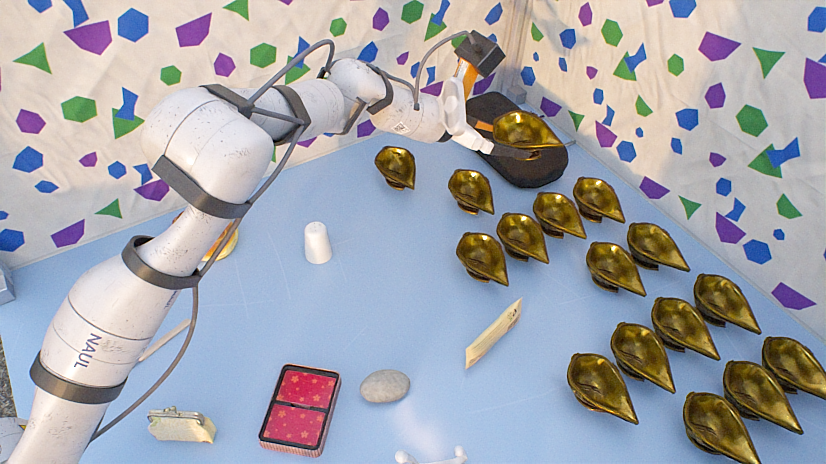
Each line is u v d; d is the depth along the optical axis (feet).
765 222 3.695
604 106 4.475
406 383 3.376
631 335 3.539
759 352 3.628
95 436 2.331
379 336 3.662
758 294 3.917
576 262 4.073
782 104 3.319
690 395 3.208
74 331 1.875
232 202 1.892
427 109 2.999
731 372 3.359
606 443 3.238
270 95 2.221
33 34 3.105
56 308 3.762
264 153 1.880
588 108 4.628
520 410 3.357
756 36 3.296
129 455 3.156
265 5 3.676
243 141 1.808
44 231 3.886
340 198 4.445
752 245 3.840
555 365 3.548
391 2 4.151
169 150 1.804
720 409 3.220
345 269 4.003
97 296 1.862
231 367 3.507
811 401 3.420
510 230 4.132
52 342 1.902
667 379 3.313
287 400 3.312
